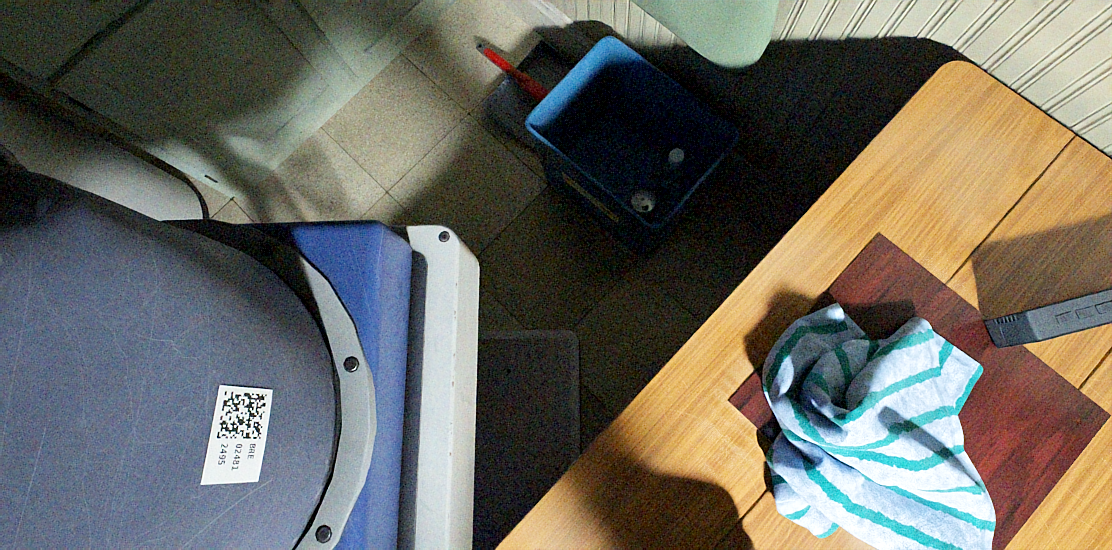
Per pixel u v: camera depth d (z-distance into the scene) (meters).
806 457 0.546
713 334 0.618
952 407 0.570
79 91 0.989
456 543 0.243
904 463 0.514
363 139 1.540
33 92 1.255
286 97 1.346
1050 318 0.534
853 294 0.614
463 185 1.489
